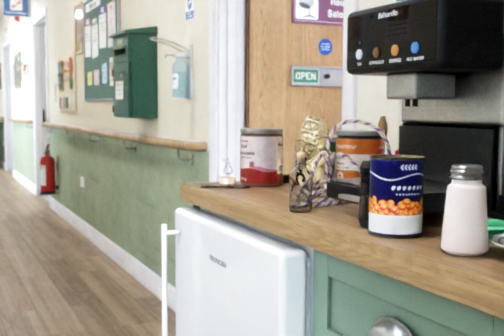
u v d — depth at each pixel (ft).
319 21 10.334
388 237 3.084
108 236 16.581
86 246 17.610
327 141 4.877
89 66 17.632
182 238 5.087
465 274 2.476
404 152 4.133
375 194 3.118
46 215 22.624
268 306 3.808
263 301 3.864
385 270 2.915
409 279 2.770
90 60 17.498
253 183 5.075
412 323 2.987
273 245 3.811
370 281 3.220
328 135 5.059
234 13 9.887
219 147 10.020
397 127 6.175
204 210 5.239
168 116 12.084
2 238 18.616
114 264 15.605
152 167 13.071
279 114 10.202
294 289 3.693
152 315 11.785
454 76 3.669
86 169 18.654
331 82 10.504
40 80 27.175
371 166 3.146
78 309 12.110
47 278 14.292
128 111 12.397
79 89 19.126
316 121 5.050
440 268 2.597
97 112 17.181
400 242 2.994
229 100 9.975
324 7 10.350
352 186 3.712
